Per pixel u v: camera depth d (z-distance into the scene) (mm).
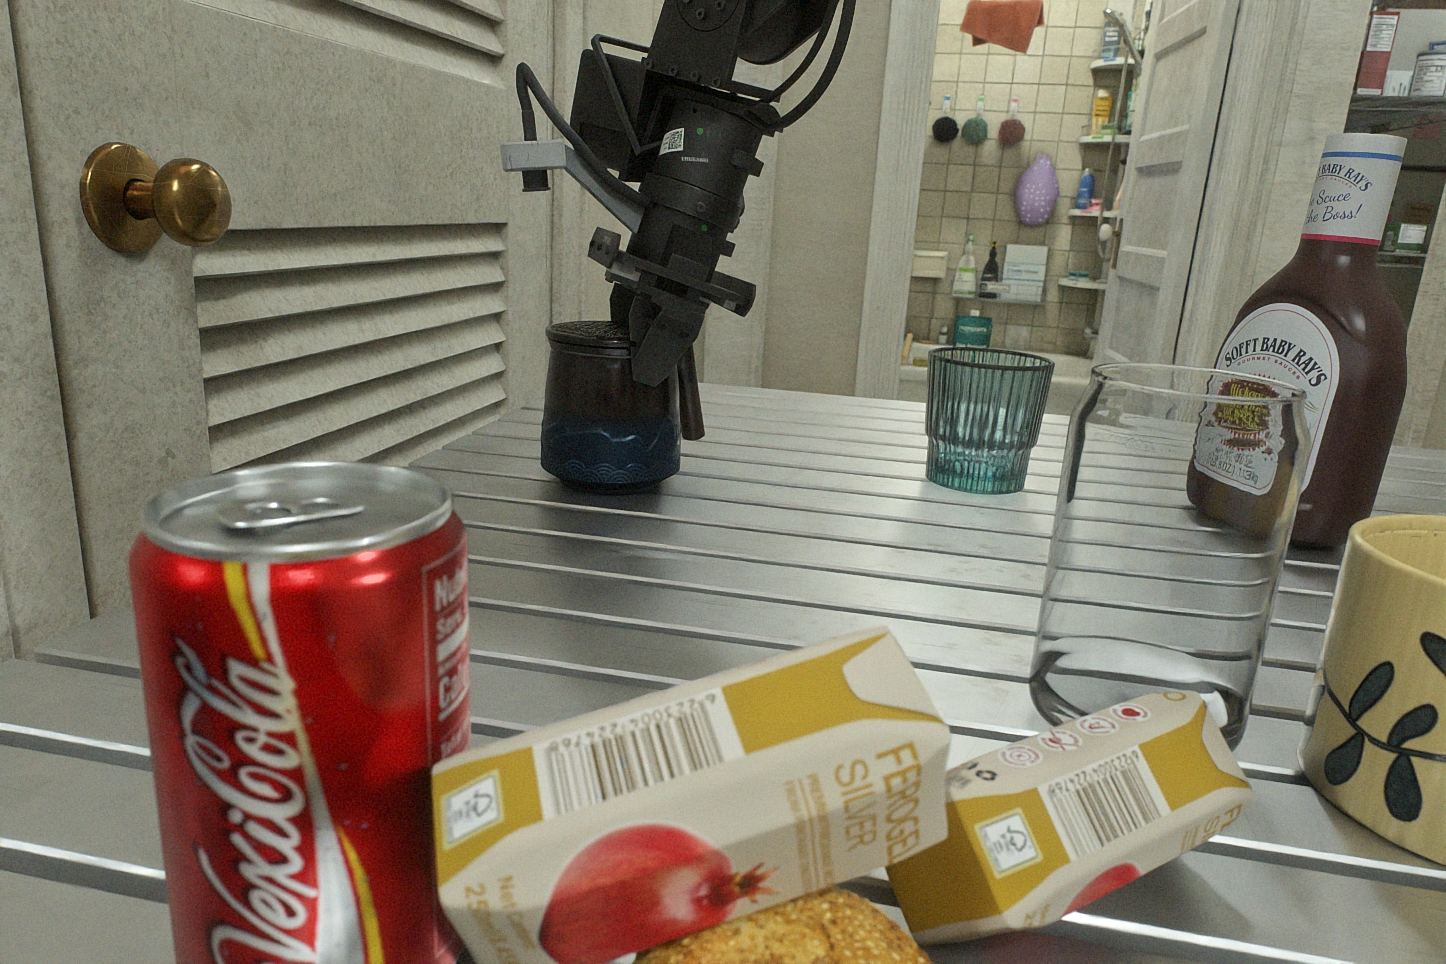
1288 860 305
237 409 708
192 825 197
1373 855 303
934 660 419
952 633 446
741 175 596
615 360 589
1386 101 2416
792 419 868
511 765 200
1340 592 332
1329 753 330
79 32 539
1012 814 237
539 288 1205
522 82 574
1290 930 269
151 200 552
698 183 583
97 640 394
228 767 190
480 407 1091
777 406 919
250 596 180
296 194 735
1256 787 337
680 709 205
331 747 192
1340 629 329
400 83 855
